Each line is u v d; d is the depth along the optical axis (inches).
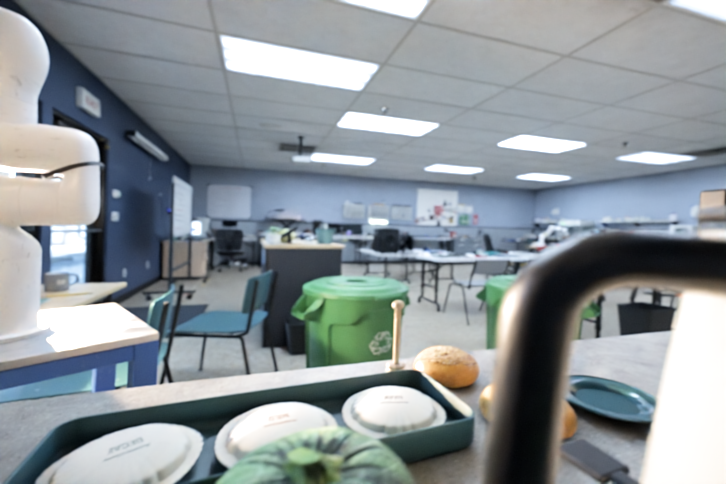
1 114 20.64
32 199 21.24
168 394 13.24
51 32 98.96
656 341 21.30
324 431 6.83
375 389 12.28
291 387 12.07
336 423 10.61
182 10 86.60
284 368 86.19
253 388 13.84
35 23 93.47
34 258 22.27
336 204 343.58
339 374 15.36
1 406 12.33
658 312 108.58
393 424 10.21
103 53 109.85
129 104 155.10
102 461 8.31
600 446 10.67
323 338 68.66
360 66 112.61
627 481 7.43
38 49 20.91
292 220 312.58
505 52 101.95
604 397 13.48
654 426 5.76
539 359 4.21
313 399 12.37
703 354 4.72
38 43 20.80
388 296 67.70
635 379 15.63
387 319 69.99
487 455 4.69
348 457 6.12
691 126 167.82
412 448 9.50
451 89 129.27
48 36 99.01
